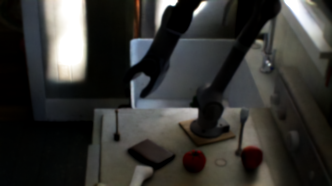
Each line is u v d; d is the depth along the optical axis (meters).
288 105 1.637
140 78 2.457
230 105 2.478
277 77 1.755
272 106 1.817
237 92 2.355
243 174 1.510
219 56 2.428
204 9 2.415
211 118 1.581
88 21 2.996
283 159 1.612
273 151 1.645
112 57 3.130
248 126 1.715
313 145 1.425
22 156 3.015
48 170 2.921
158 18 2.493
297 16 1.757
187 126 1.687
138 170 1.453
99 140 1.664
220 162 1.554
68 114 3.311
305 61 1.840
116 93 3.266
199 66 2.447
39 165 2.953
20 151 3.053
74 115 3.318
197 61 2.434
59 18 2.974
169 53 1.480
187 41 2.382
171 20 1.428
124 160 1.546
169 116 1.749
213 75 2.474
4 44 4.212
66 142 3.146
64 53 3.095
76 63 3.136
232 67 1.544
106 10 2.967
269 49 2.097
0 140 3.134
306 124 1.504
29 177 2.863
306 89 1.643
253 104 2.087
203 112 1.581
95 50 3.098
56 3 2.924
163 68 1.501
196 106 2.417
